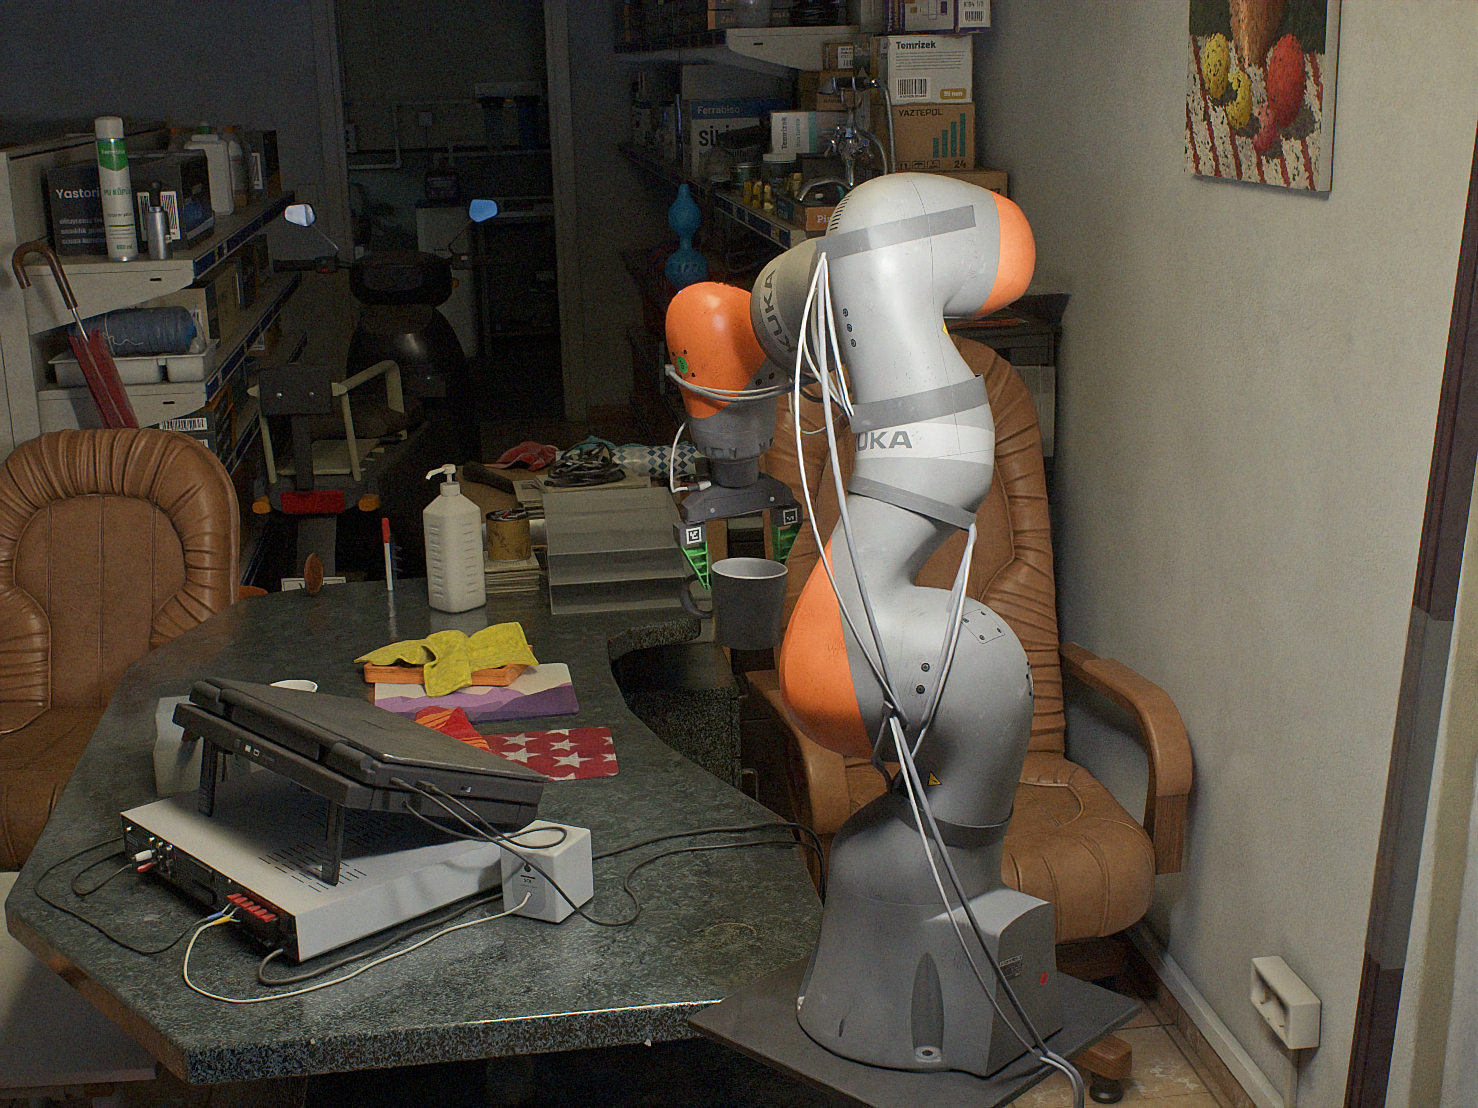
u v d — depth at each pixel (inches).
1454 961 92.49
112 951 84.46
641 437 344.06
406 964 82.44
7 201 160.91
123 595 151.12
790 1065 71.04
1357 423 99.32
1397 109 92.94
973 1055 69.85
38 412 165.94
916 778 67.29
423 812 84.94
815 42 195.85
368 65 445.15
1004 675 68.43
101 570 151.45
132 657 150.87
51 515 151.88
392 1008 78.62
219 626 133.63
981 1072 69.63
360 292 213.13
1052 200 149.79
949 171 161.29
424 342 210.57
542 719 112.79
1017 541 135.50
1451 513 83.38
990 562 135.79
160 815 93.04
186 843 89.57
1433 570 84.41
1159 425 128.85
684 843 94.35
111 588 151.28
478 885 88.40
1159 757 120.96
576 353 357.99
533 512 155.24
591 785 102.27
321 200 344.96
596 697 116.42
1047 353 148.56
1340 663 103.11
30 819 132.06
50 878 92.35
